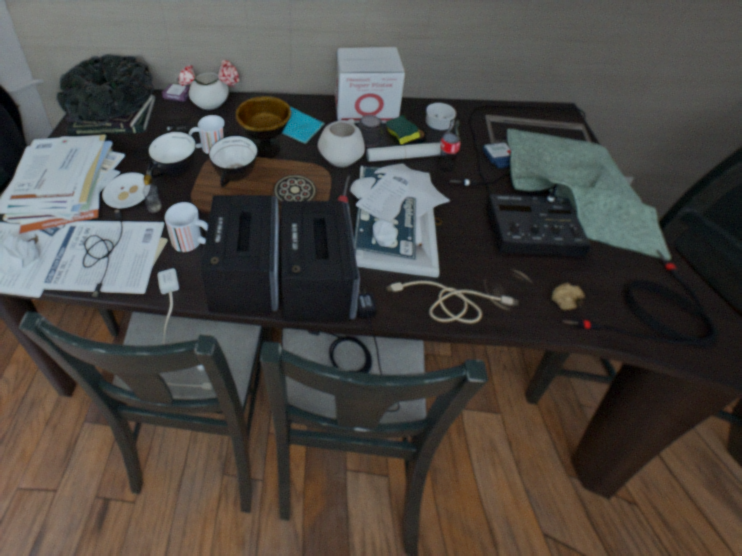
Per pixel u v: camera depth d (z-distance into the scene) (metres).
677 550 1.429
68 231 1.354
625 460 1.321
